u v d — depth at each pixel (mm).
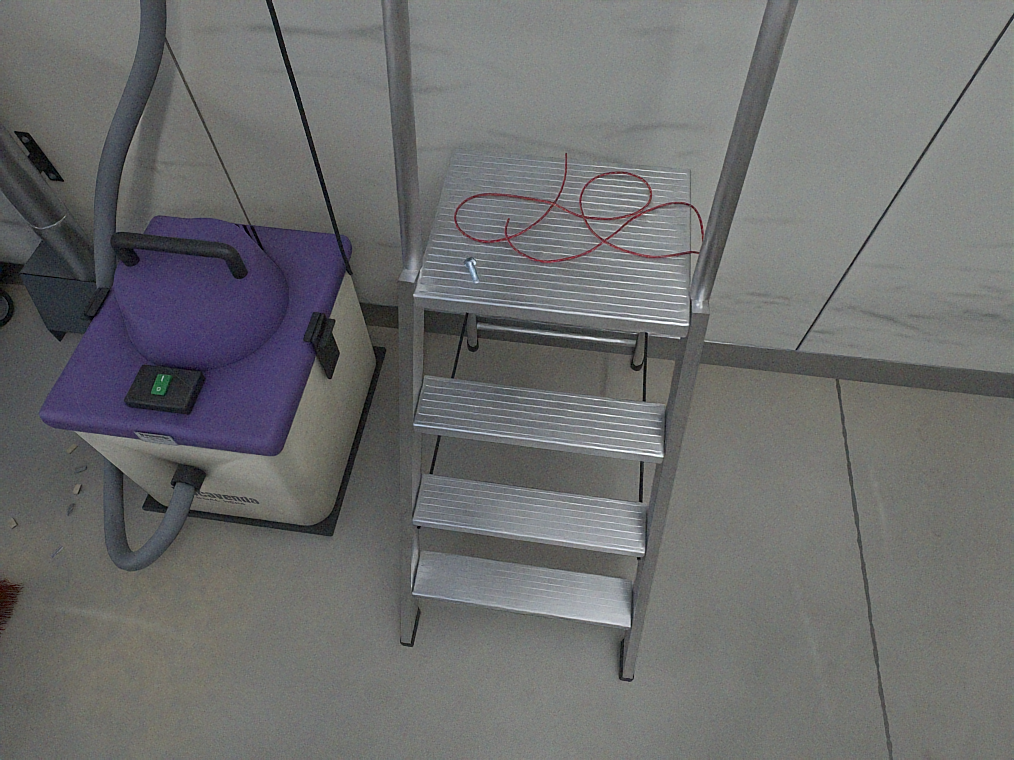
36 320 1724
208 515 1364
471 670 1274
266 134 1237
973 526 1411
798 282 1356
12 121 1308
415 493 1026
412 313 781
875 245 1247
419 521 1023
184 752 1211
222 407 1056
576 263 776
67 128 1301
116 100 1226
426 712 1238
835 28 934
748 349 1557
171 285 1058
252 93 1166
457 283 763
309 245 1235
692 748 1203
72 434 1550
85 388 1078
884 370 1549
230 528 1427
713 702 1241
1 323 1695
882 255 1265
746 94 599
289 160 1282
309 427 1173
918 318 1394
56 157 1372
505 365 1635
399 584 1360
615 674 1268
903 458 1493
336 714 1238
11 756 1213
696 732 1216
